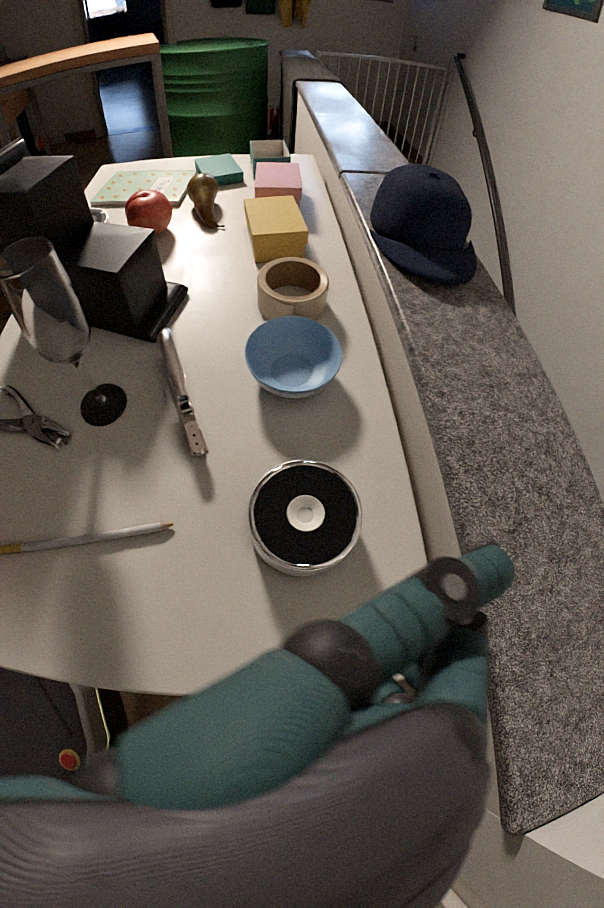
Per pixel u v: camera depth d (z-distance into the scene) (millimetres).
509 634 221
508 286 1632
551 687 187
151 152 2686
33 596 281
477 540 273
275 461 384
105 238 435
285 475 331
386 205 517
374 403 429
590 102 980
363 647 60
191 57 1341
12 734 451
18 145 391
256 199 612
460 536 286
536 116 1298
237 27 2415
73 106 2762
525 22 1173
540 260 1446
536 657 205
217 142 1664
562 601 231
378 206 538
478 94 1696
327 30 2454
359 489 364
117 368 454
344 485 325
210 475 372
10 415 404
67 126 2896
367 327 505
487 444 329
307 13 2283
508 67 1391
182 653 264
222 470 376
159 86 1053
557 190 1273
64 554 311
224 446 393
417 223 480
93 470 369
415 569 312
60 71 913
